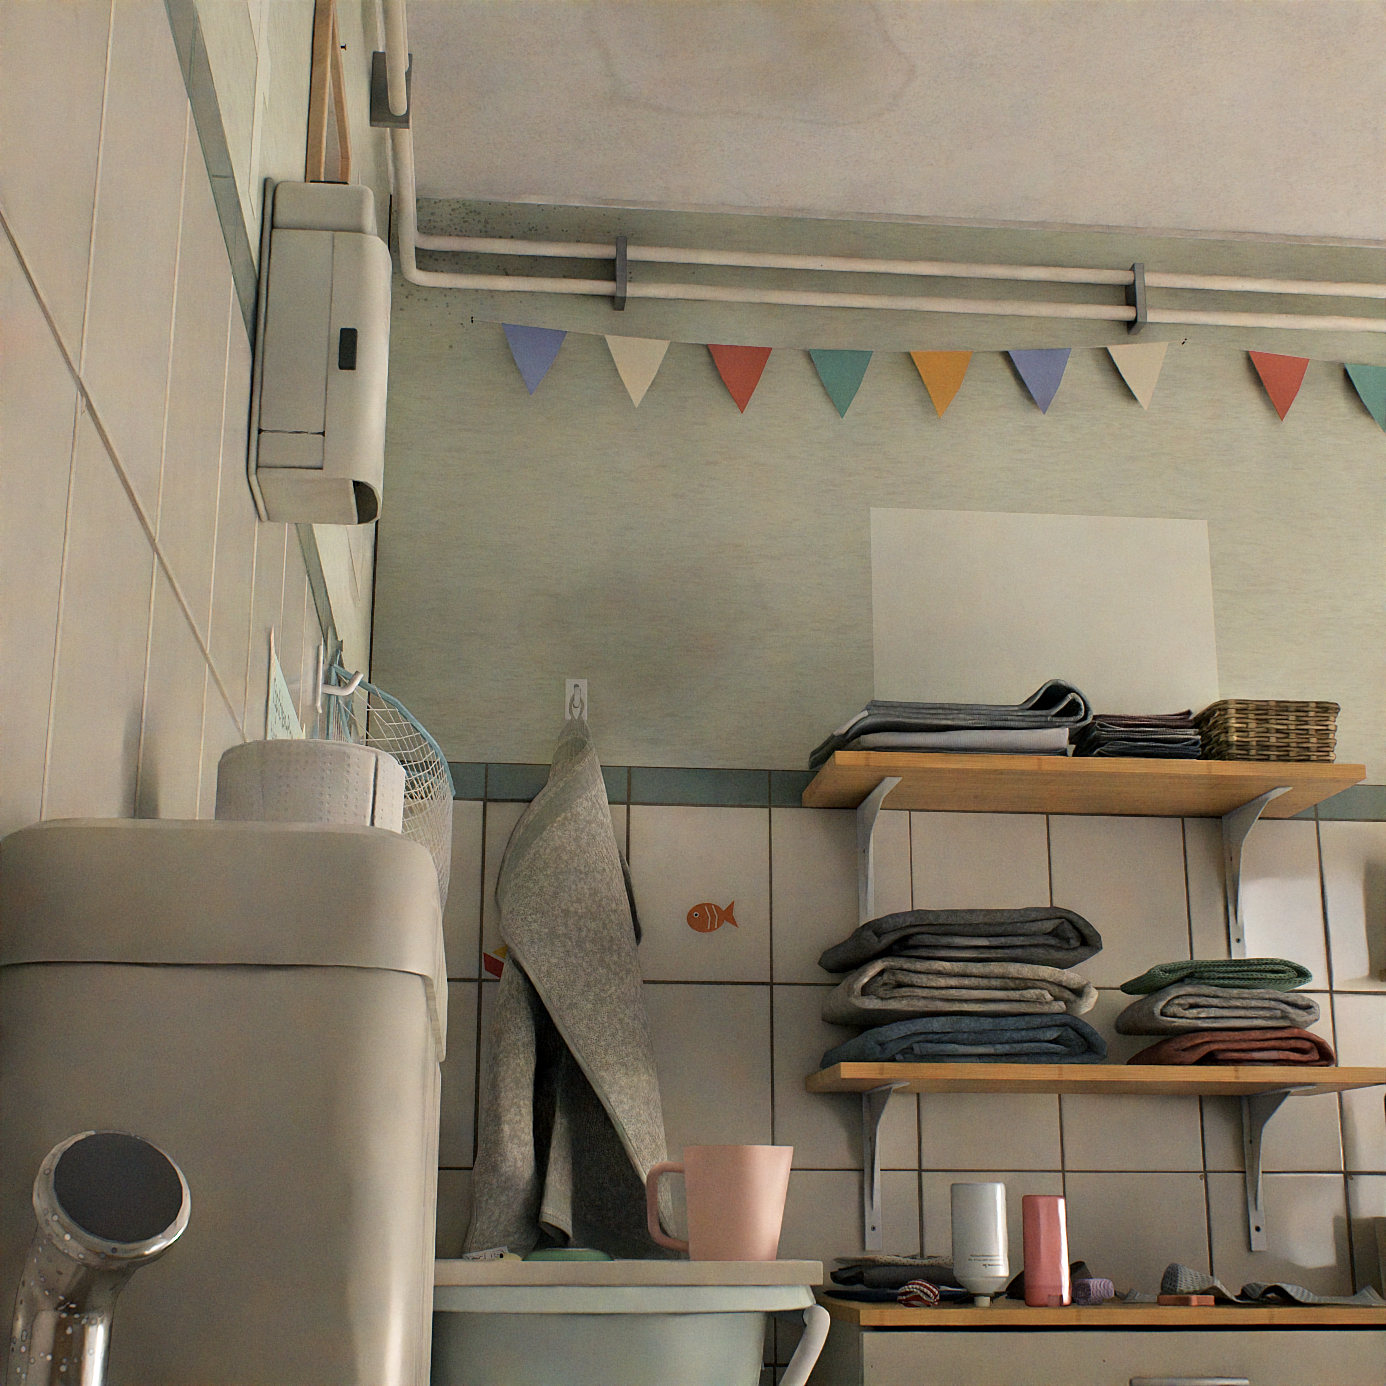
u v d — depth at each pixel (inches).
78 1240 20.53
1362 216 123.54
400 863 26.36
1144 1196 109.65
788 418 119.26
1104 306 121.40
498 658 113.64
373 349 54.94
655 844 111.84
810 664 115.48
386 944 25.95
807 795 111.23
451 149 116.06
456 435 116.81
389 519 115.07
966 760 103.63
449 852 88.49
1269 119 112.74
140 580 37.79
